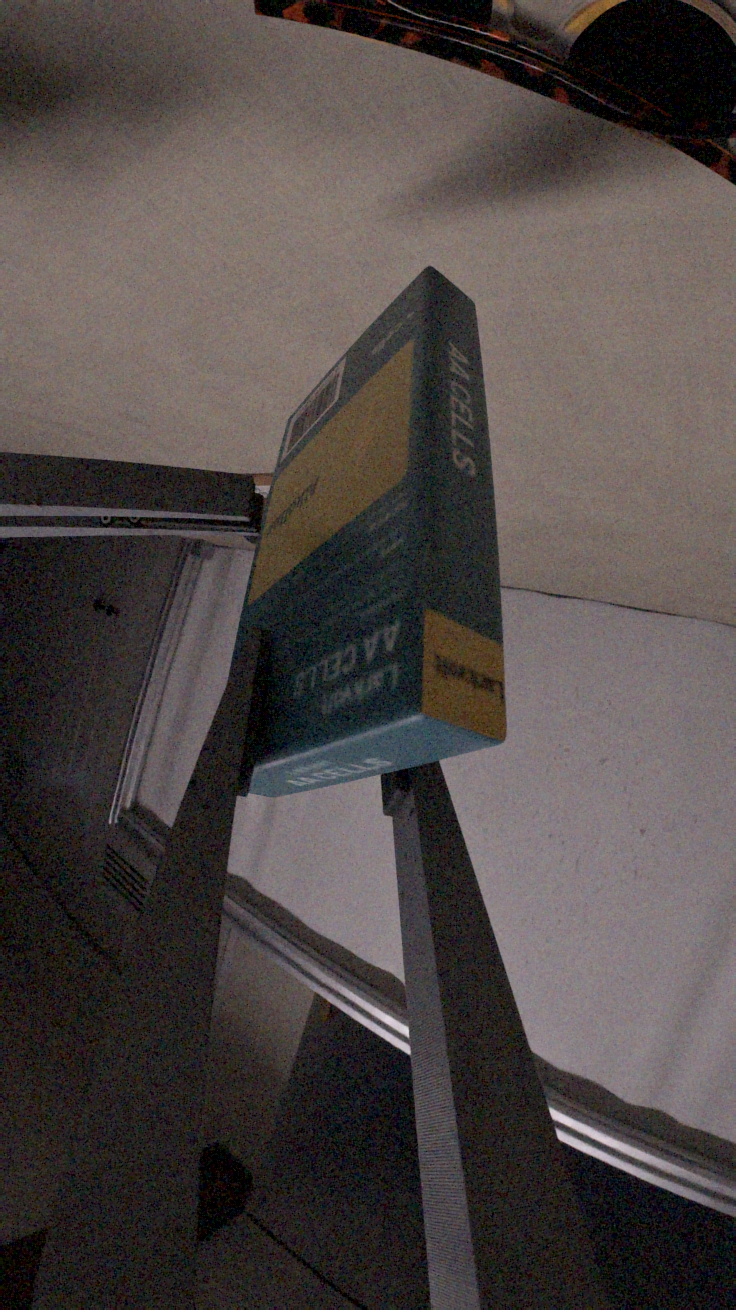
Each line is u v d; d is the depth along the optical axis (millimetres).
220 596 1125
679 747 601
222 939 1085
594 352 227
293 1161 1014
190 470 99
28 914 1559
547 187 147
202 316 281
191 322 290
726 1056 486
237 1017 1016
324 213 185
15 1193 726
